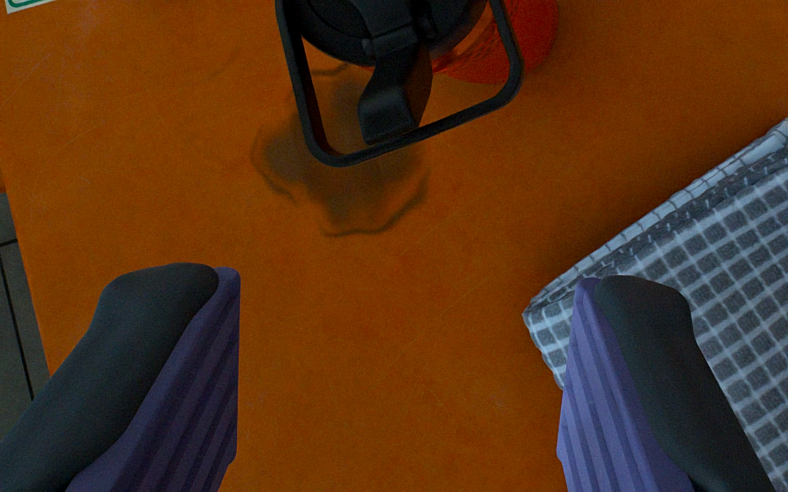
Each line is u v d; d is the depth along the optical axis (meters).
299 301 0.502
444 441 0.491
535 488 0.485
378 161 0.502
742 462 0.076
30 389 1.295
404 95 0.226
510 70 0.252
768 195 0.408
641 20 0.494
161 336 0.083
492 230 0.495
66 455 0.067
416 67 0.246
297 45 0.272
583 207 0.491
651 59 0.492
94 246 0.515
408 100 0.226
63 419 0.071
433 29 0.268
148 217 0.513
